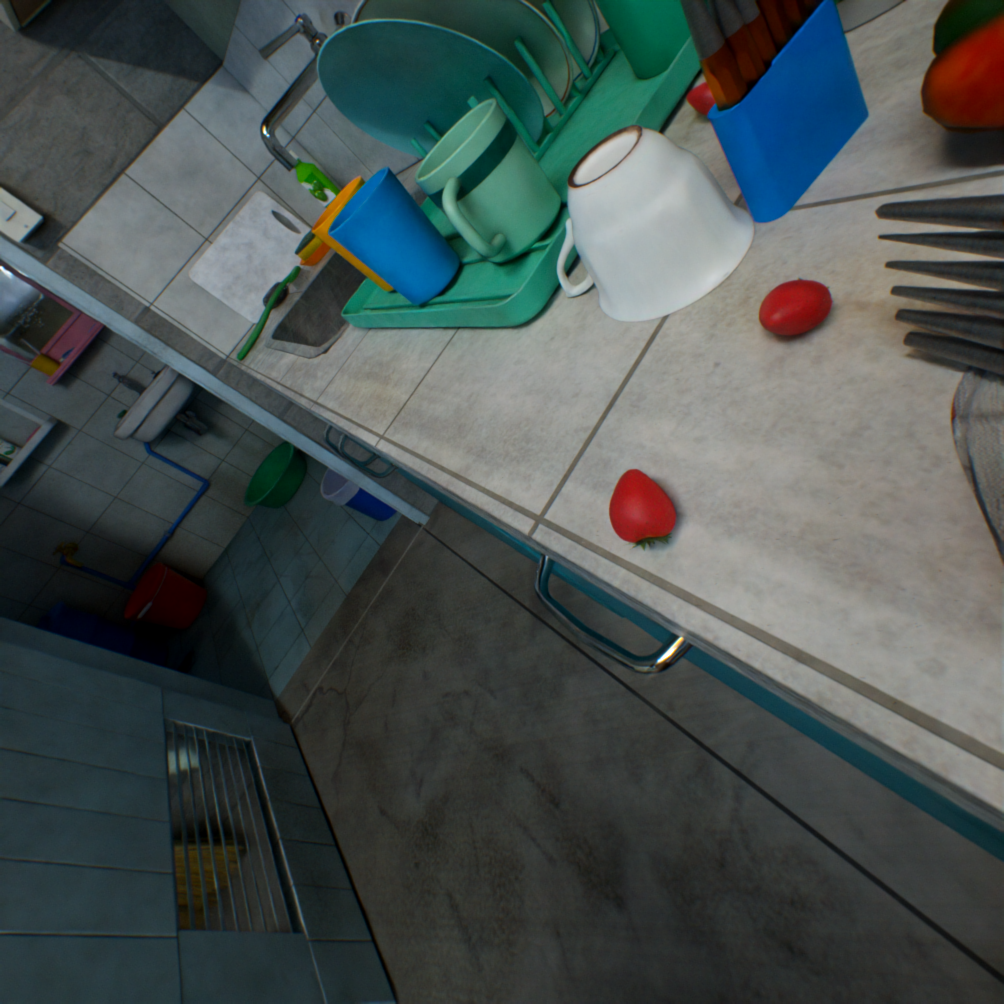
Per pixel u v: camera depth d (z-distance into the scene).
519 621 1.185
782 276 0.231
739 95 0.220
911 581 0.140
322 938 0.916
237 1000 0.738
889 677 0.132
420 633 1.381
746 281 0.244
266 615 2.018
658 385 0.244
